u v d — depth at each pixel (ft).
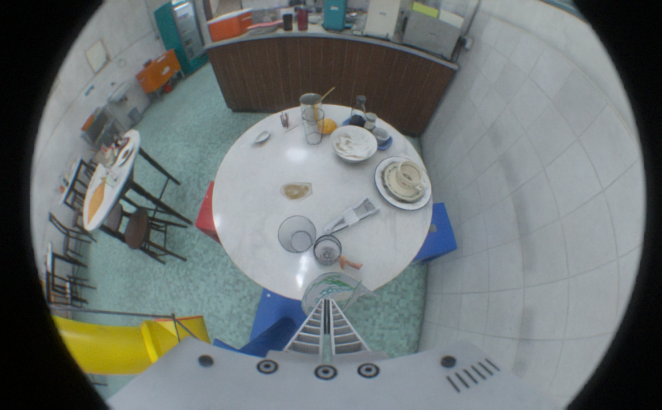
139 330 0.407
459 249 2.857
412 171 1.792
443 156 4.033
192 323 0.702
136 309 2.433
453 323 2.318
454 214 3.263
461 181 3.168
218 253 3.647
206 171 4.587
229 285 3.367
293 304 3.330
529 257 1.302
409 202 1.772
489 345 1.362
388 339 3.127
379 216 1.707
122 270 2.789
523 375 0.576
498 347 1.199
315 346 0.251
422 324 3.251
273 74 4.257
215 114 5.759
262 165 1.864
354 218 1.680
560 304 0.632
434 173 4.443
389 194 1.800
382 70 3.793
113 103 3.587
